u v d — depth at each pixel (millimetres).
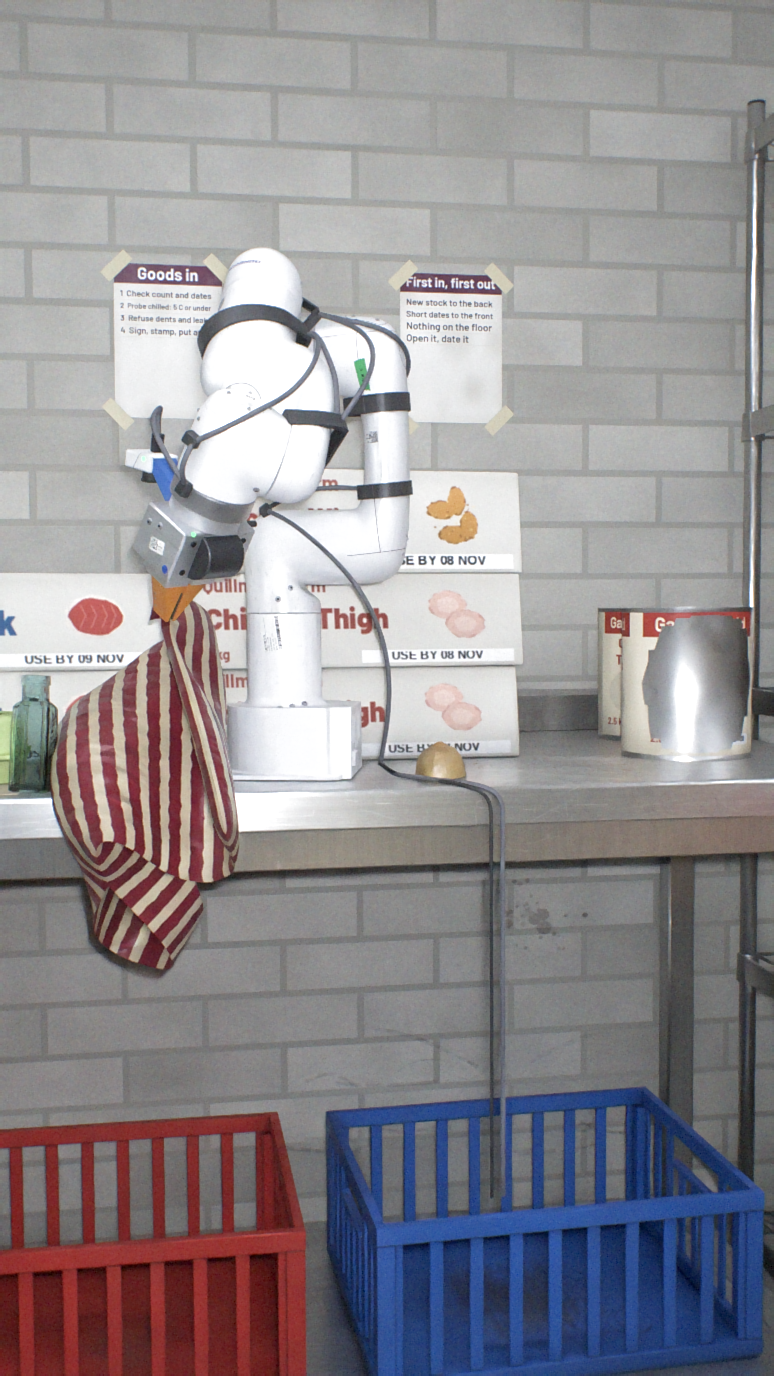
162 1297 1465
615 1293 1730
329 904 1961
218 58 1869
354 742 1447
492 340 1950
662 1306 1697
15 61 1828
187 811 1302
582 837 1415
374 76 1904
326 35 1890
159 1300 1464
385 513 1403
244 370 1239
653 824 1427
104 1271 1796
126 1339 1627
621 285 1976
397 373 1390
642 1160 1908
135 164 1860
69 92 1841
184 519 1228
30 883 1892
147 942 1366
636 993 2042
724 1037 2068
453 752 1427
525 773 1464
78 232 1853
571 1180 1905
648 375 1990
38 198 1842
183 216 1874
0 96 1827
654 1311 1685
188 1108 1945
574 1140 1902
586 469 1984
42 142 1839
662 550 2009
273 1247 1478
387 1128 1993
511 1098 1880
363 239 1914
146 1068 1933
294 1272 1484
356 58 1898
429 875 1981
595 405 1980
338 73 1896
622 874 2028
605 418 1984
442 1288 1508
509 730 1624
